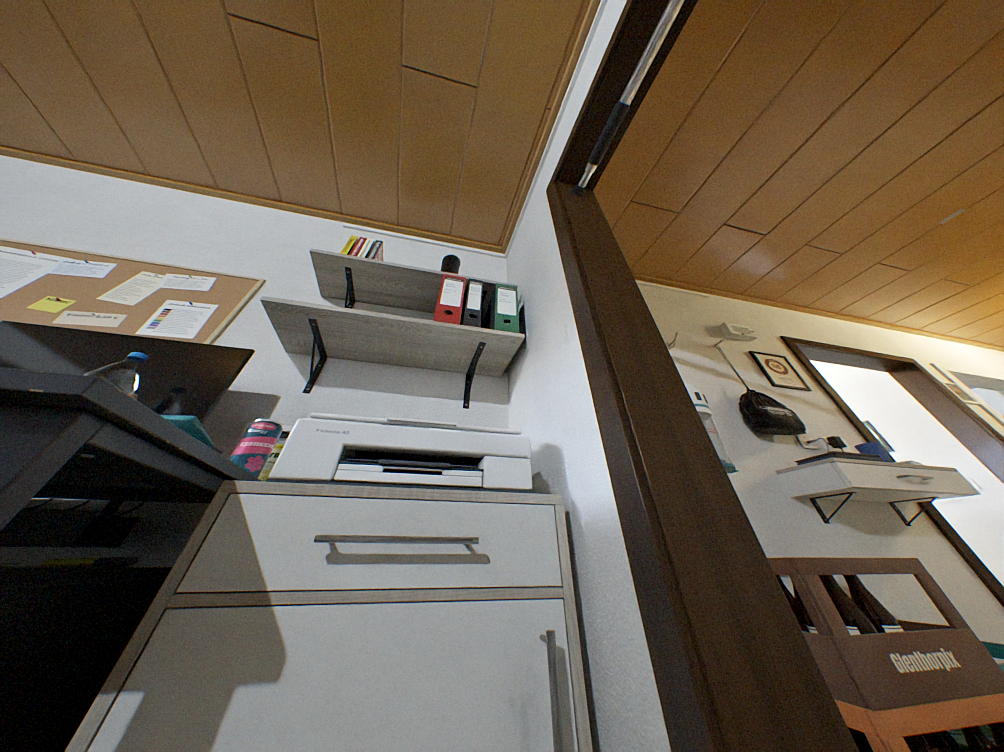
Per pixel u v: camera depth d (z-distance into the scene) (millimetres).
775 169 1579
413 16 1136
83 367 809
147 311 1136
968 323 2601
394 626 443
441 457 857
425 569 493
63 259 1194
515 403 1152
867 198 1706
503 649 453
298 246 1575
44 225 1291
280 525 487
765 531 1144
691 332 1898
